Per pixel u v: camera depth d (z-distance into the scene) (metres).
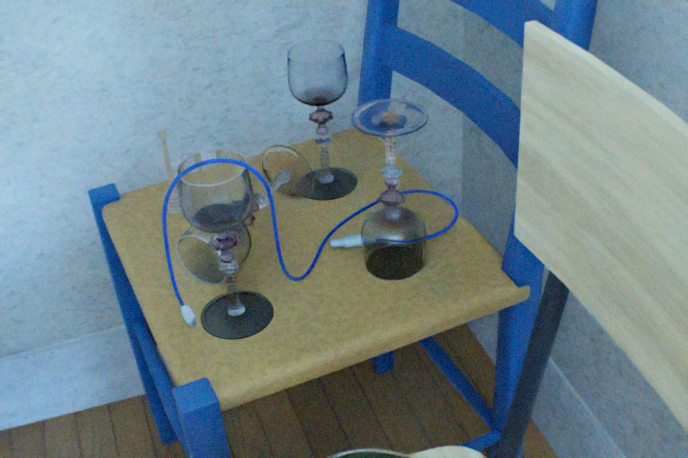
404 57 1.110
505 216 1.315
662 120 0.460
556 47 0.540
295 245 1.012
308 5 1.190
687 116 0.834
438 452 0.760
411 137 1.366
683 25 0.802
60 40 1.099
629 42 0.897
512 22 0.907
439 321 0.908
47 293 1.300
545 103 0.572
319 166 1.145
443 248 0.993
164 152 1.033
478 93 0.989
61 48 1.105
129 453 1.356
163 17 1.131
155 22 1.131
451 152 1.407
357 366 1.492
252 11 1.168
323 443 1.359
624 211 0.520
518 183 0.636
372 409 1.414
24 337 1.328
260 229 1.040
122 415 1.423
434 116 1.359
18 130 1.145
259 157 1.171
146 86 1.176
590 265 0.575
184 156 1.254
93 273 1.309
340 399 1.433
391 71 1.167
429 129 1.369
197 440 0.830
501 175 1.293
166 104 1.201
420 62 1.087
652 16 0.846
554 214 0.602
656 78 0.868
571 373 1.222
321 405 1.424
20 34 1.075
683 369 0.492
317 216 1.055
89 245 1.280
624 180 0.511
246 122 1.258
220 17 1.158
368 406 1.417
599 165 0.533
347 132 1.212
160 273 0.983
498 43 1.193
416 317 0.904
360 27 1.234
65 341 1.352
